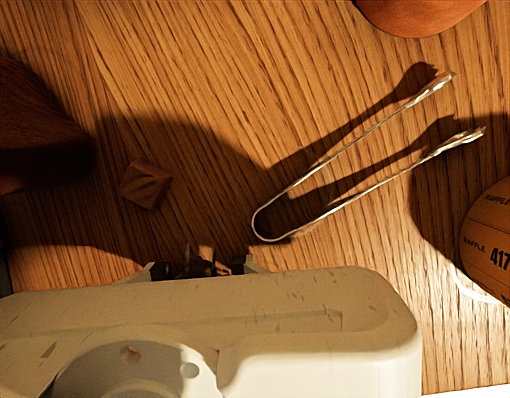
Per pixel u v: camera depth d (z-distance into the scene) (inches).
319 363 3.12
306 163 7.44
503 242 5.99
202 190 7.82
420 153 7.15
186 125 7.53
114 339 3.44
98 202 8.15
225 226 7.95
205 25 7.04
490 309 7.73
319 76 7.03
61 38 7.40
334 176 7.44
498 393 13.61
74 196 8.18
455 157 7.10
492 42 6.58
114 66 7.41
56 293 5.74
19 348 4.37
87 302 5.30
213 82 7.27
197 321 4.54
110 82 7.50
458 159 7.10
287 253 7.94
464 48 6.65
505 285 6.03
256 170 7.59
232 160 7.60
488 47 6.60
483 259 6.55
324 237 7.76
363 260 7.79
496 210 6.45
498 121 6.87
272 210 7.75
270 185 7.63
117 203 8.10
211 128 7.49
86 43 7.37
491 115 6.85
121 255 8.39
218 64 7.18
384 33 6.73
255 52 7.06
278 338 3.35
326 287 5.10
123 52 7.33
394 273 7.78
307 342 3.28
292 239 7.85
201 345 3.64
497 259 6.12
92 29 7.29
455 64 6.72
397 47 6.76
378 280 4.94
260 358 3.14
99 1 7.15
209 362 3.52
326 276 5.47
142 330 3.53
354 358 3.13
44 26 7.38
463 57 6.68
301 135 7.33
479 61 6.67
